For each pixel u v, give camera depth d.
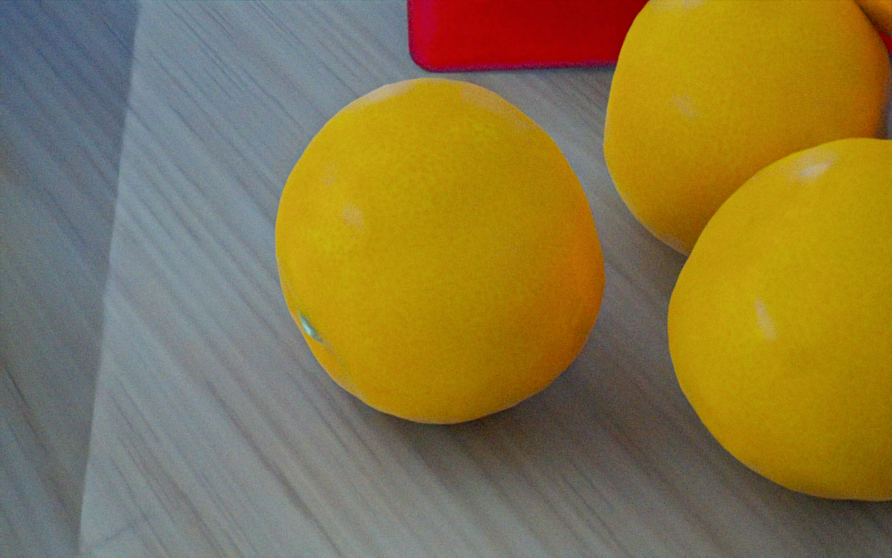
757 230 0.408
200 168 0.529
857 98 0.459
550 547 0.415
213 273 0.492
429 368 0.417
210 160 0.532
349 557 0.413
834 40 0.460
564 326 0.422
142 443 0.442
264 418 0.448
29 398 0.455
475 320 0.412
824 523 0.419
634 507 0.424
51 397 0.455
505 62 0.565
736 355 0.399
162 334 0.473
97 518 0.423
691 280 0.417
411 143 0.418
